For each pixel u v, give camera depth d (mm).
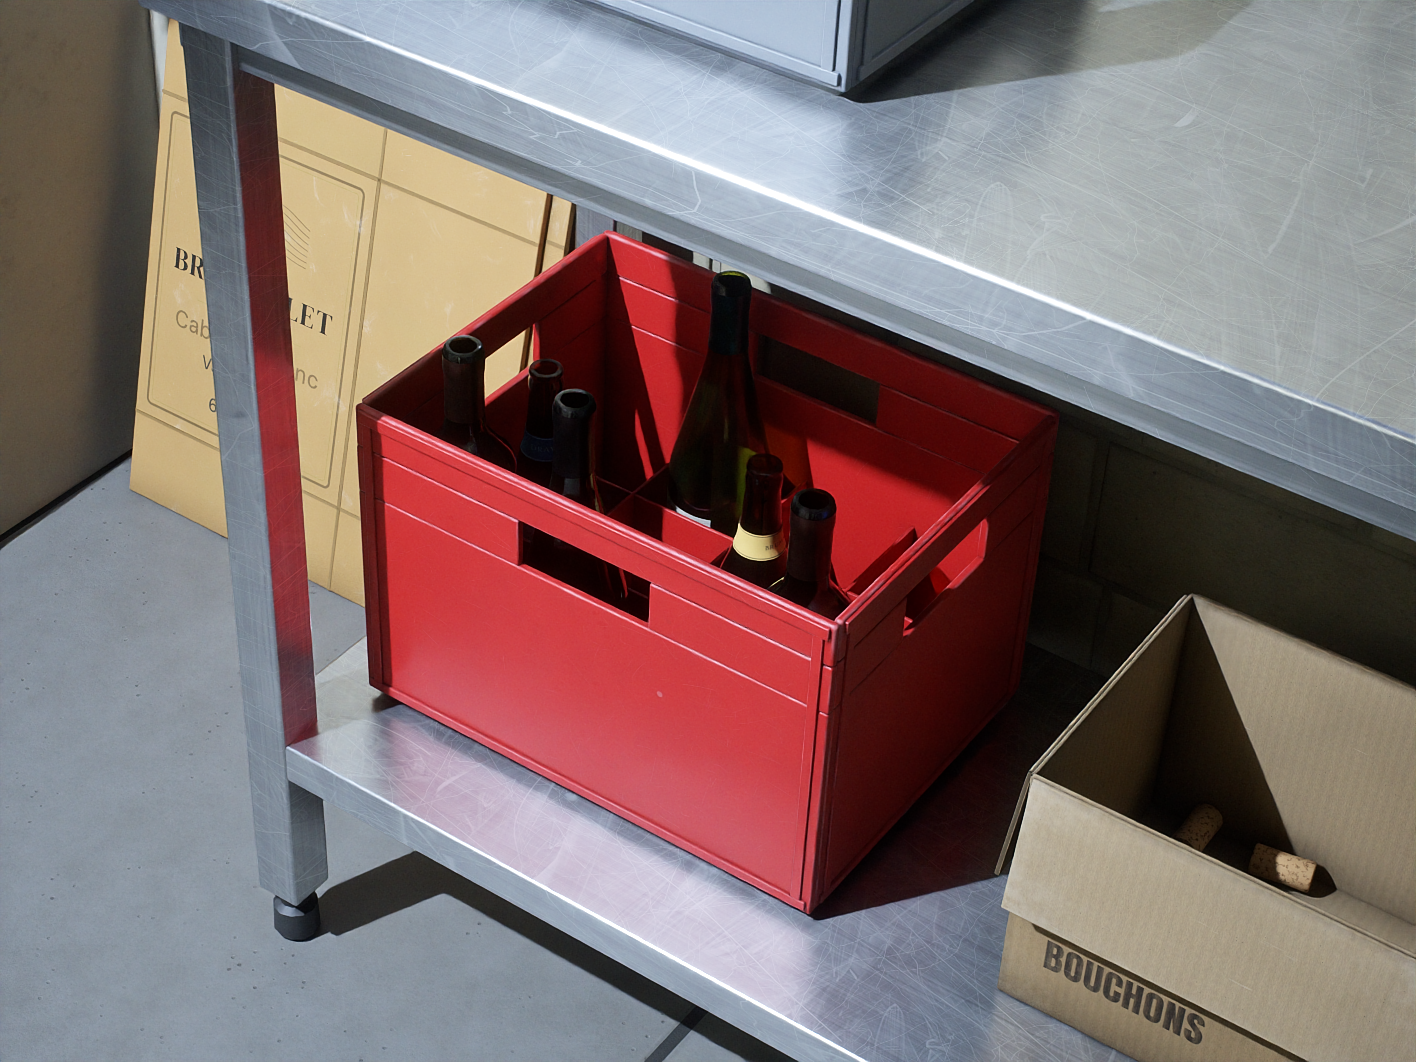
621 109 1426
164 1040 2009
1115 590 2060
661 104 1432
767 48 1445
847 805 1803
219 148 1645
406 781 1927
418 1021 2034
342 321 2329
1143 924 1651
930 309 1340
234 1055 2000
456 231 2228
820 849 1794
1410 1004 1561
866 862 1879
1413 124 1446
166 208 2407
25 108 2298
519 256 2198
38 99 2307
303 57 1520
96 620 2396
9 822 2188
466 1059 2006
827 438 1999
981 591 1865
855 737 1766
